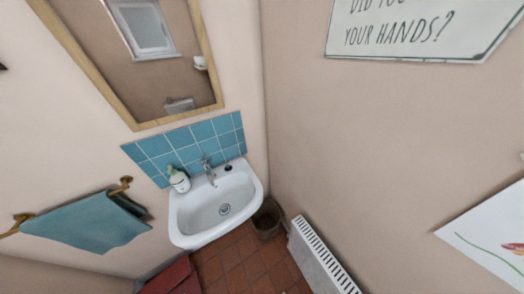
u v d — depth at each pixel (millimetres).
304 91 432
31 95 343
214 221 659
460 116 189
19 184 415
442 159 219
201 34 429
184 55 433
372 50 245
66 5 292
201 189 675
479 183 195
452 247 246
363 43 253
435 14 176
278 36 448
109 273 791
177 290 889
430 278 297
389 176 298
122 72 385
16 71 316
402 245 327
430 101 209
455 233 234
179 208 603
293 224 693
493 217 193
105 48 348
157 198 688
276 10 416
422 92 213
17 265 505
